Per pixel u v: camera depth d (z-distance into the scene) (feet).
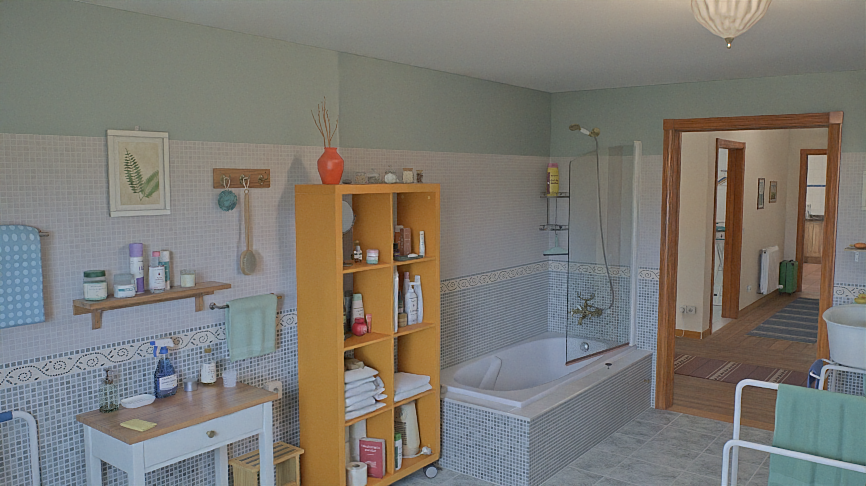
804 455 8.104
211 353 10.320
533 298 17.882
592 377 14.670
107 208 8.943
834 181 14.188
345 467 11.573
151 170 9.362
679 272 24.396
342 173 11.052
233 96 10.394
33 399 8.345
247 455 10.740
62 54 8.406
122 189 9.057
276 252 11.183
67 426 8.688
